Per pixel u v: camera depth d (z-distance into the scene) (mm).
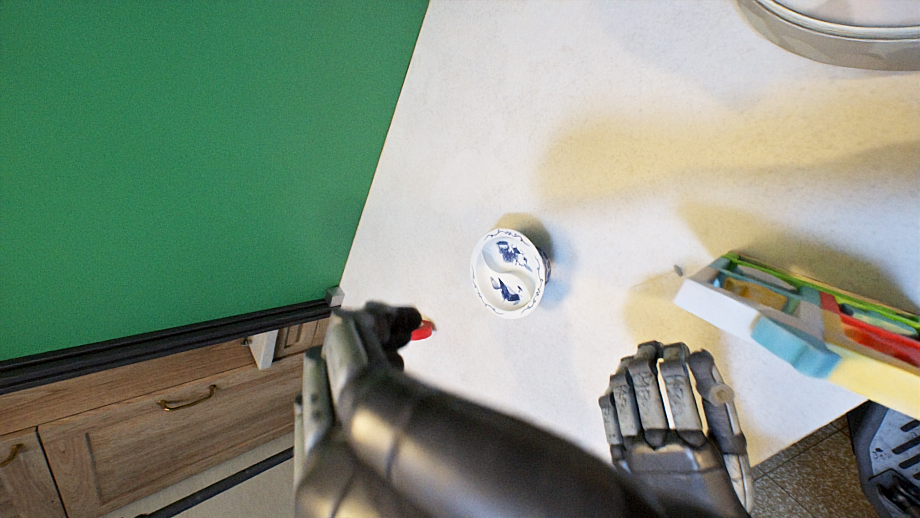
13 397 907
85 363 630
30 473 936
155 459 1204
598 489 58
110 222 550
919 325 256
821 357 173
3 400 895
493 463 63
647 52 403
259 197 672
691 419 243
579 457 63
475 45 570
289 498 1511
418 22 643
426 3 630
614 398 300
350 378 84
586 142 461
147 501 1333
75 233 531
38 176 467
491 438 66
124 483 1183
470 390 659
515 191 545
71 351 630
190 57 483
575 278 491
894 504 646
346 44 593
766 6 258
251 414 1382
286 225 748
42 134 444
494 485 61
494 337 605
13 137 431
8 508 970
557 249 506
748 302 219
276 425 1547
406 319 142
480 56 565
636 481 62
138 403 1011
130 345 686
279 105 590
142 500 1329
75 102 444
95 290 600
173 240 626
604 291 465
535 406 560
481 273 530
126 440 1071
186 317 743
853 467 883
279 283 840
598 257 466
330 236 843
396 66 671
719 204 371
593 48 443
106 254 575
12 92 408
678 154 392
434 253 689
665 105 396
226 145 580
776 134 335
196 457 1337
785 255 340
